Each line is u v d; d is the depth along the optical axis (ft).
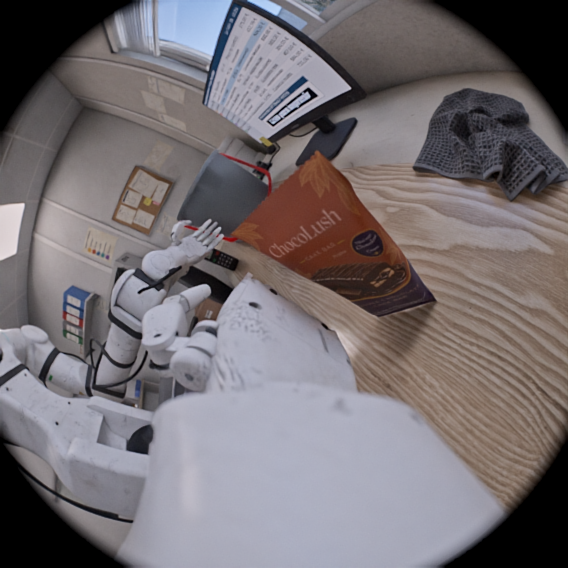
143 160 4.830
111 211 4.924
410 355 0.594
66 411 0.461
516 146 0.240
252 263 1.949
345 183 0.267
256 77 0.964
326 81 0.785
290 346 0.241
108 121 3.433
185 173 5.728
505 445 0.177
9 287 2.172
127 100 2.527
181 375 0.199
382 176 0.959
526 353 0.249
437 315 0.561
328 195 0.285
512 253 0.356
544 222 0.230
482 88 0.336
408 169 0.816
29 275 3.418
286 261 0.423
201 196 1.813
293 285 1.297
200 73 1.804
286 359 0.213
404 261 0.409
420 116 0.786
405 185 0.816
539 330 0.226
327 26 0.701
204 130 3.899
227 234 2.316
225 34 0.519
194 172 5.856
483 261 0.454
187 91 2.231
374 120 1.163
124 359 1.050
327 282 0.492
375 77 1.074
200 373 0.195
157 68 1.466
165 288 1.248
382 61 0.830
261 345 0.208
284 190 0.299
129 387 6.751
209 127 3.664
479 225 0.481
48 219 3.475
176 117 3.410
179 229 1.508
